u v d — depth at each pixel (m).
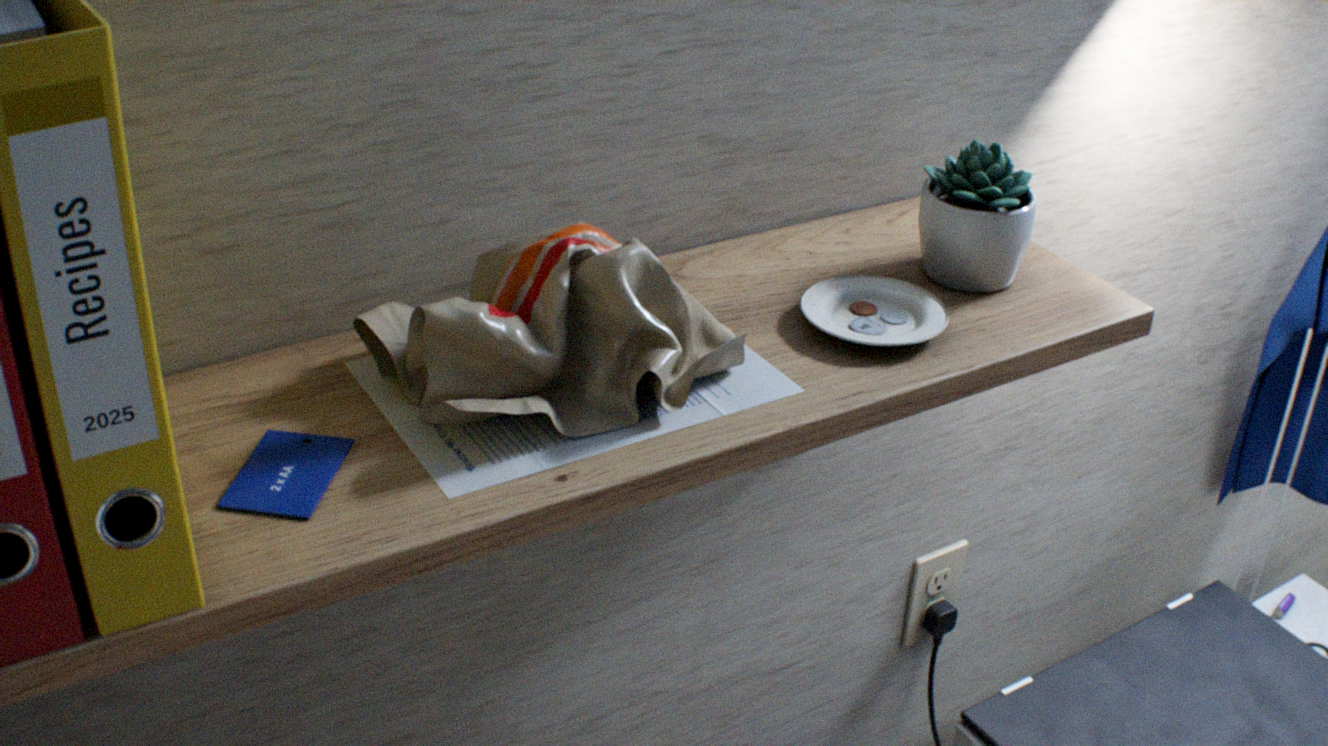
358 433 0.794
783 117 1.017
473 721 1.135
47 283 0.541
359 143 0.848
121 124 0.529
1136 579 1.634
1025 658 1.573
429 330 0.772
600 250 0.847
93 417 0.579
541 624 1.125
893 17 1.029
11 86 0.497
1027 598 1.512
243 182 0.818
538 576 1.098
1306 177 1.445
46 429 0.593
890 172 1.101
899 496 1.299
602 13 0.897
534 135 0.913
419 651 1.068
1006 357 0.894
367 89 0.834
